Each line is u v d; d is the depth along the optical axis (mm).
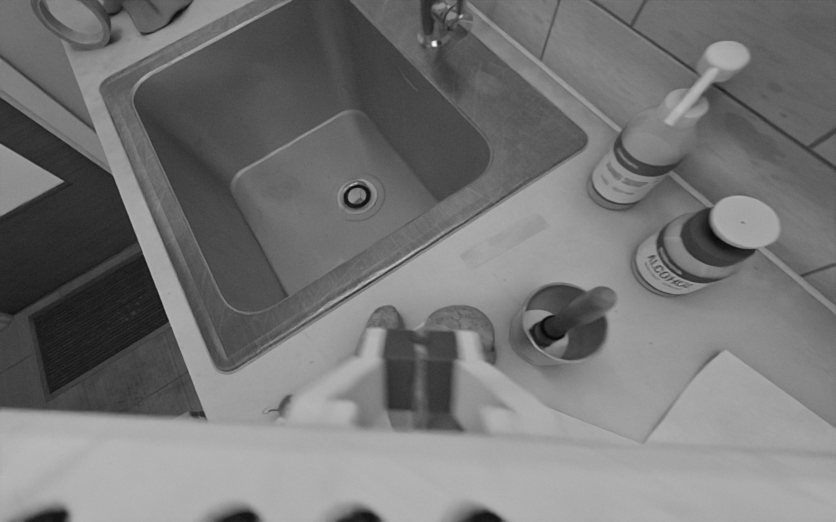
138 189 491
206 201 587
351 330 388
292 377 378
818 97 270
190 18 609
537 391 346
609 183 372
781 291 353
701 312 354
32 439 53
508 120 458
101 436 54
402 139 704
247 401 374
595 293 222
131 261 1521
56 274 1456
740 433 315
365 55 643
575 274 382
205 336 401
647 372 341
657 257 332
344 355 380
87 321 1445
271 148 799
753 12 275
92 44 602
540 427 64
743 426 317
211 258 462
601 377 344
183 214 468
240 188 784
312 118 796
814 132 283
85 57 605
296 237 725
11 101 934
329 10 630
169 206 472
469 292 388
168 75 584
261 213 755
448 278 396
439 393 90
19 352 1437
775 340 338
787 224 336
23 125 1007
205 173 687
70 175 1182
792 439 309
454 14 444
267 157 806
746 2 275
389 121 713
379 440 53
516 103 466
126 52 597
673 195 400
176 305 423
